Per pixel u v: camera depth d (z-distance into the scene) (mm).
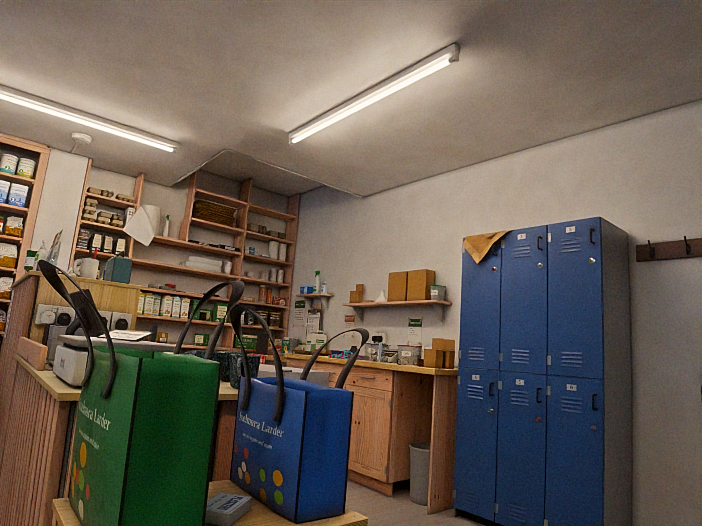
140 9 2141
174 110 3130
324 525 855
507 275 2787
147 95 2948
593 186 2910
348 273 4658
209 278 4982
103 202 4296
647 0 1846
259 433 965
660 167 2620
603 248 2411
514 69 2408
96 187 4333
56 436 966
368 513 2758
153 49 2453
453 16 2057
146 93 2923
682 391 2352
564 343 2450
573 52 2226
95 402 755
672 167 2570
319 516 880
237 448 1042
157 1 2082
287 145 3581
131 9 2143
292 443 882
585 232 2465
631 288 2637
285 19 2160
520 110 2810
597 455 2222
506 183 3417
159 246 4681
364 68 2510
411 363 3388
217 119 3225
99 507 670
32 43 2440
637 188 2701
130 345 1058
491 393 2731
